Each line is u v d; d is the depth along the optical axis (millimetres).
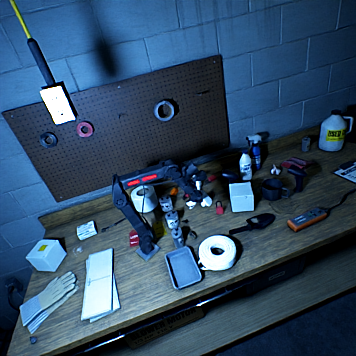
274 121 1634
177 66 1259
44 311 995
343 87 1660
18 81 1115
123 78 1237
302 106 1641
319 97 1643
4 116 1145
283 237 1072
